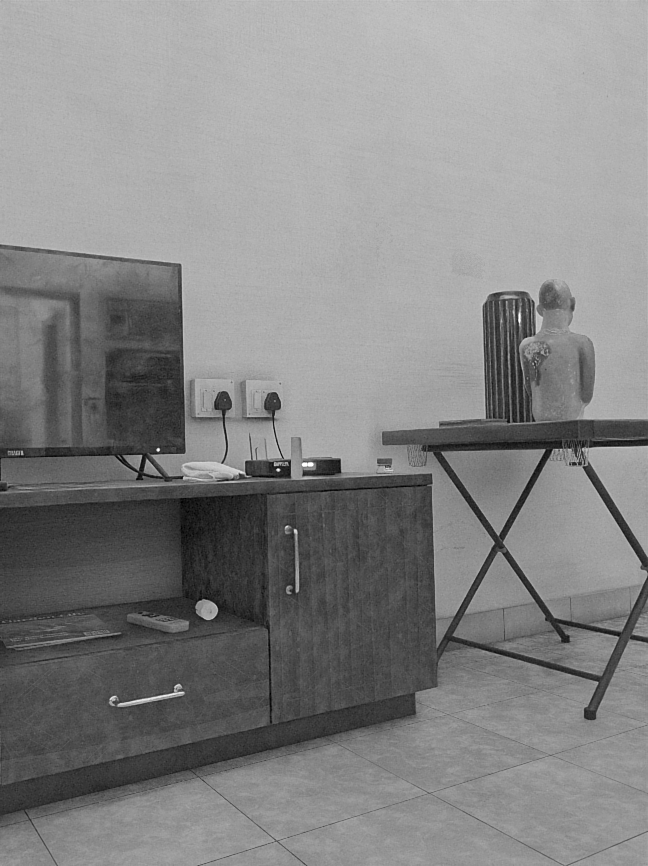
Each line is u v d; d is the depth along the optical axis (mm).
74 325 1703
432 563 1814
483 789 1433
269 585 1596
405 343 2386
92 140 1913
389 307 2359
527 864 1171
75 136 1892
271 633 1595
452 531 2456
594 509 2796
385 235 2360
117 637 1538
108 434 1733
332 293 2256
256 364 2123
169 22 2026
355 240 2303
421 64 2454
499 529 2558
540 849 1214
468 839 1251
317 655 1648
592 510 2790
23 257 1653
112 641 1506
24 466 1807
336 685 1670
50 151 1861
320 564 1660
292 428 2174
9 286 1636
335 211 2271
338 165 2281
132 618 1660
